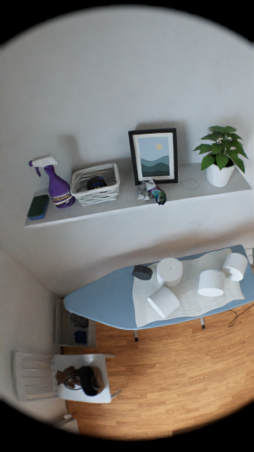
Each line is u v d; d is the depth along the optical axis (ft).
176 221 3.620
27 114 1.807
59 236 3.633
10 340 3.101
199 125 2.159
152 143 2.113
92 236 3.726
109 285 3.564
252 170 2.761
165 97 1.865
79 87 1.684
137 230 3.714
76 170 2.553
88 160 2.455
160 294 2.923
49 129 2.025
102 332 5.554
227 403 3.258
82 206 2.378
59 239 3.707
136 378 4.466
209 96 1.834
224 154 2.020
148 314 3.127
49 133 2.066
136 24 1.133
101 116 2.002
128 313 3.188
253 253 3.458
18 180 2.521
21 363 2.796
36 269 4.621
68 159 2.400
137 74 1.631
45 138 2.108
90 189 2.304
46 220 2.327
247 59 1.336
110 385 4.374
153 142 2.105
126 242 3.988
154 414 3.535
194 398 3.700
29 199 2.833
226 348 4.563
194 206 3.343
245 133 2.222
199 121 2.114
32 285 4.776
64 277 5.059
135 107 1.951
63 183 2.174
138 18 1.068
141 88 1.769
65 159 2.393
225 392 3.567
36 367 3.546
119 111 1.976
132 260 4.597
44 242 3.741
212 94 1.809
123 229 3.649
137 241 3.998
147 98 1.870
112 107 1.928
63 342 5.157
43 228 3.406
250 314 5.046
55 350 4.819
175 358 4.720
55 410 3.179
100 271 4.905
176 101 1.905
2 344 2.793
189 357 4.657
